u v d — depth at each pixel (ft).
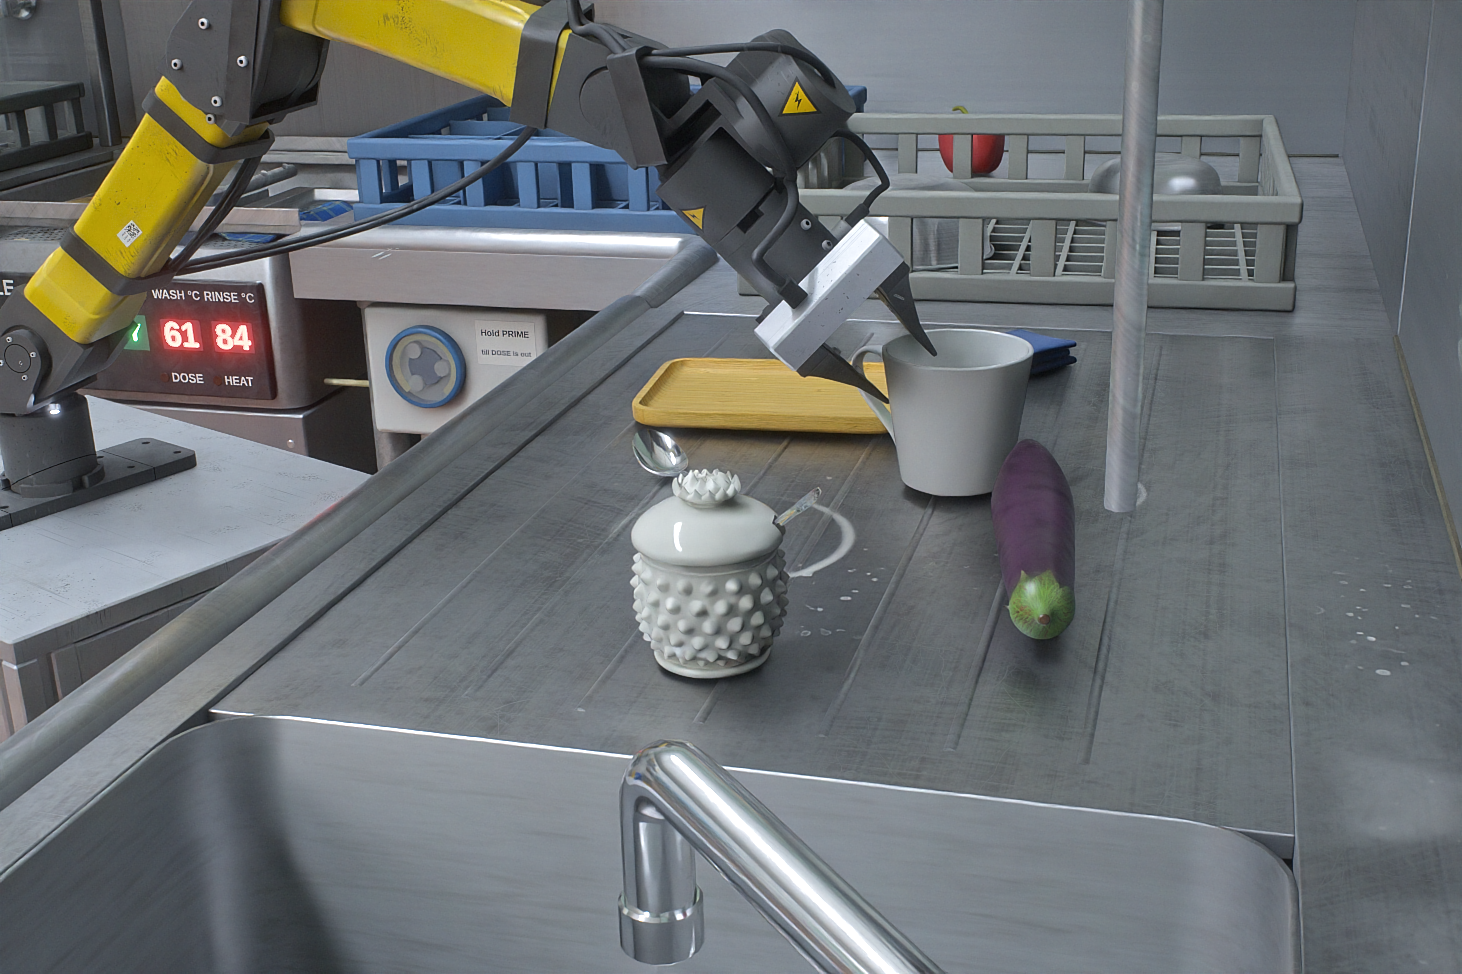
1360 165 6.269
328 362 6.727
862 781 2.482
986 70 7.591
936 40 7.606
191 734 2.689
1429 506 3.432
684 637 2.773
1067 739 2.605
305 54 3.598
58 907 2.423
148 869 2.628
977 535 3.391
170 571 3.607
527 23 3.298
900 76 7.702
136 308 3.911
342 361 6.835
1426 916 2.129
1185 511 3.481
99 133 8.595
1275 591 3.097
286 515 3.900
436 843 2.724
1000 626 2.991
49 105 8.253
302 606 3.127
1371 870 2.228
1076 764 2.533
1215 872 2.359
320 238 4.048
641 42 3.401
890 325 4.918
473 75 3.382
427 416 6.418
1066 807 2.402
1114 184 5.895
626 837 1.589
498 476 3.800
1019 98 7.593
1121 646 2.902
